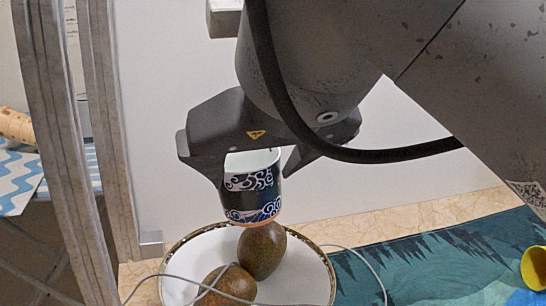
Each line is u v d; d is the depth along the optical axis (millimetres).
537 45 80
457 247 658
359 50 123
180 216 618
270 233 499
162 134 540
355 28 111
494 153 107
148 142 538
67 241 188
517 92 87
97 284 213
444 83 101
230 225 569
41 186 577
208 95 534
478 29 85
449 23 89
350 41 122
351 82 151
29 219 1078
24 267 1151
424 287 564
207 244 549
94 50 426
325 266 498
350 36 118
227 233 566
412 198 787
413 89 115
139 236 593
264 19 128
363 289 559
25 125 631
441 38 92
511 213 770
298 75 150
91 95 442
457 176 806
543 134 89
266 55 136
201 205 621
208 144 241
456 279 580
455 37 90
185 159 268
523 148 96
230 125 229
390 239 677
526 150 95
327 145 166
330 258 623
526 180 104
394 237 684
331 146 167
